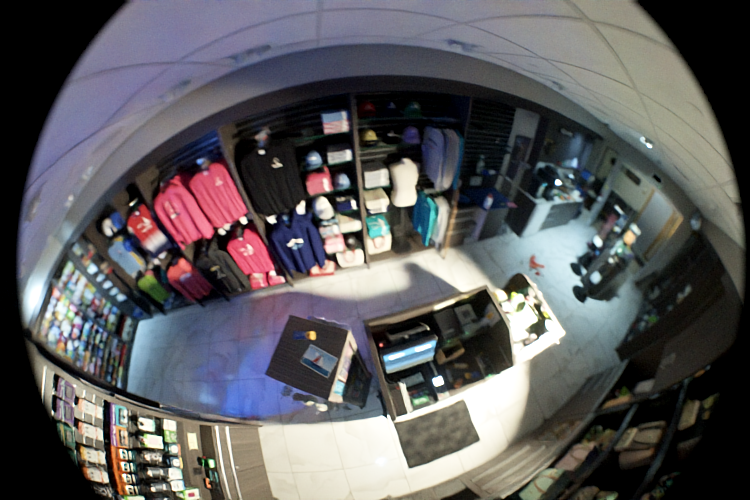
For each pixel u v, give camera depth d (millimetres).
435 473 1379
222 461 828
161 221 1436
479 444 1537
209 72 595
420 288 2930
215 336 2384
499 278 2988
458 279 3009
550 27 194
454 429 1698
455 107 1816
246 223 2204
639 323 1614
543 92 1418
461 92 1456
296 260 2493
